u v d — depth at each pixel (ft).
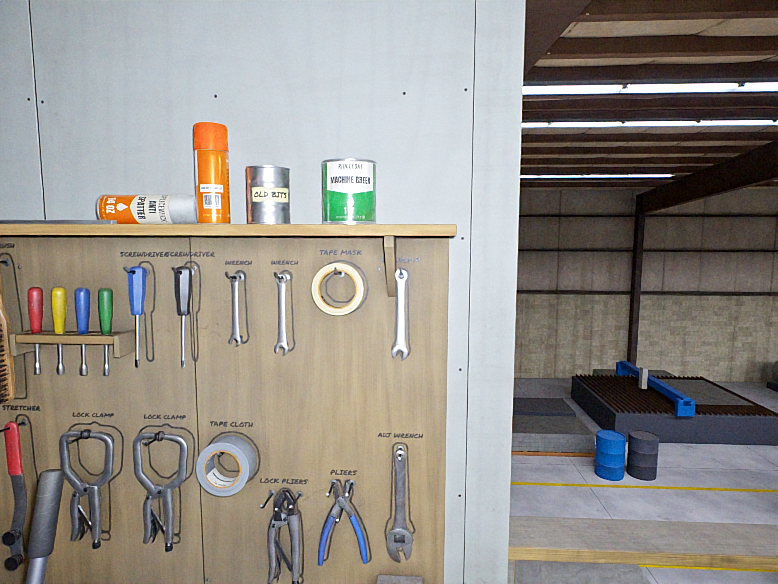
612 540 4.064
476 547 3.652
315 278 3.232
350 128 3.370
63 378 3.573
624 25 12.477
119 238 3.434
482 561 3.661
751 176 36.011
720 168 39.661
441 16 3.257
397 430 3.472
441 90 3.309
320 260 3.370
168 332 3.489
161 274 3.445
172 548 3.565
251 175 2.970
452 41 3.270
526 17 4.838
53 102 3.468
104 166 3.497
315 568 3.625
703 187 41.968
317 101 3.363
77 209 3.543
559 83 16.916
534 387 53.324
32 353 3.566
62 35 3.413
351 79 3.334
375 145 3.373
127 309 3.488
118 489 3.645
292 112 3.381
